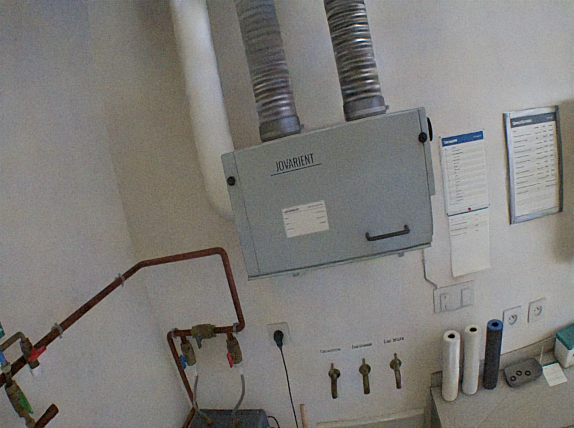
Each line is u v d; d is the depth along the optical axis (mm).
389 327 1055
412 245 607
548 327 961
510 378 946
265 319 1119
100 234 969
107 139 1058
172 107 995
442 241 960
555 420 693
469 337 929
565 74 759
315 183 609
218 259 1093
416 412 1100
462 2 782
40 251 709
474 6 778
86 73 957
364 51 668
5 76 605
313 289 1064
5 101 611
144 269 1156
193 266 1116
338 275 1039
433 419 1057
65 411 668
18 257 631
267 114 734
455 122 872
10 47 612
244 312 1126
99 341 873
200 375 1235
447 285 990
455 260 964
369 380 1117
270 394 1200
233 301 1025
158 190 1070
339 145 586
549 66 768
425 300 1013
